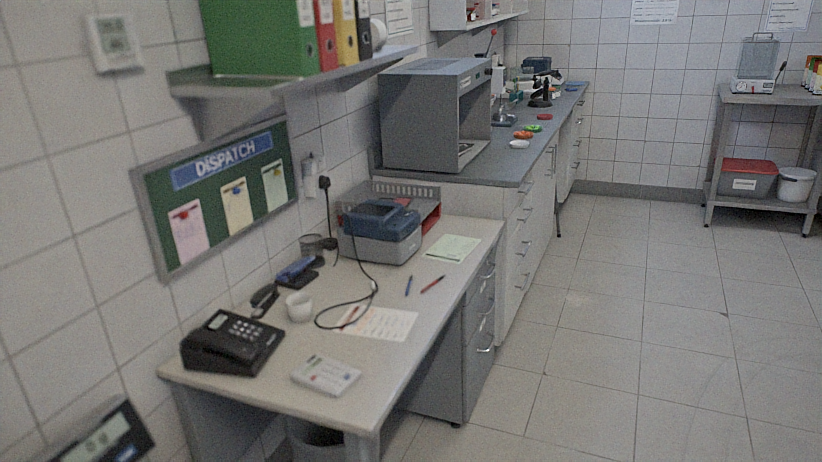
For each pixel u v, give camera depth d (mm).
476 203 2257
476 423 2207
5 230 1033
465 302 1902
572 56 4112
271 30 1331
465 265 1845
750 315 2804
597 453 2040
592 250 3554
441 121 2182
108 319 1266
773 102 3312
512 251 2416
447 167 2252
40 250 1101
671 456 2011
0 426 1069
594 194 4460
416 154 2284
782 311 2824
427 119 2202
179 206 1401
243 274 1694
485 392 2372
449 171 2256
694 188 4151
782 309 2840
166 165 1339
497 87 2927
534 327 2798
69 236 1153
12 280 1056
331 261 1920
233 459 1676
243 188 1619
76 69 1123
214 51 1421
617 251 3525
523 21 4147
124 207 1269
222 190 1538
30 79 1042
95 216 1203
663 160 4157
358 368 1371
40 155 1077
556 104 3420
